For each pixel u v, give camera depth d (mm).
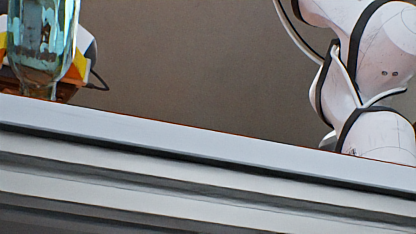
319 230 594
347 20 1119
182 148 575
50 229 704
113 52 3094
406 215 629
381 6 1091
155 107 3461
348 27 1116
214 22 2922
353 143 1067
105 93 3361
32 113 546
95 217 570
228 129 3629
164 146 570
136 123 571
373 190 627
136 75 3238
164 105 3446
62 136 552
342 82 1150
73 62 813
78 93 3362
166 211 558
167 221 562
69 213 564
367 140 1055
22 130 545
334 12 1138
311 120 3552
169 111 3491
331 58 1172
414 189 632
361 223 624
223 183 585
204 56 3117
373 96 1145
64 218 562
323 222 599
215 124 3590
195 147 579
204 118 3543
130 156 568
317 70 3198
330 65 1175
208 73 3223
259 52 3090
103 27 2951
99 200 544
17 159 544
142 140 566
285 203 606
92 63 1038
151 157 574
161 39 3018
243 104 3435
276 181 602
